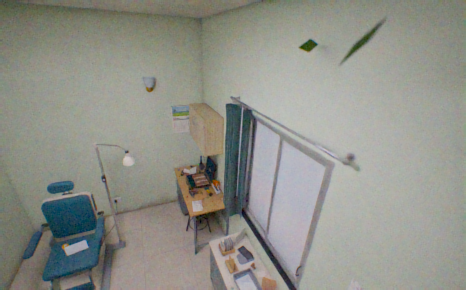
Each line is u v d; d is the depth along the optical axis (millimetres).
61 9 2373
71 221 2453
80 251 2410
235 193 2405
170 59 3014
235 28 2075
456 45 686
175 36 2920
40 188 3047
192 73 3212
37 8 2298
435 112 758
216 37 2557
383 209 978
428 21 741
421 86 785
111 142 3167
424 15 749
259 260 2221
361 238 1105
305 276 1589
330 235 1301
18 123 2643
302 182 1548
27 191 2997
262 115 1677
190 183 3301
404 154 867
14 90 2500
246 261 2200
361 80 990
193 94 3350
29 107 2620
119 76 2857
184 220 3631
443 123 742
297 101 1408
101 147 3141
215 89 2841
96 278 2481
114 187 3475
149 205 3878
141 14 2673
